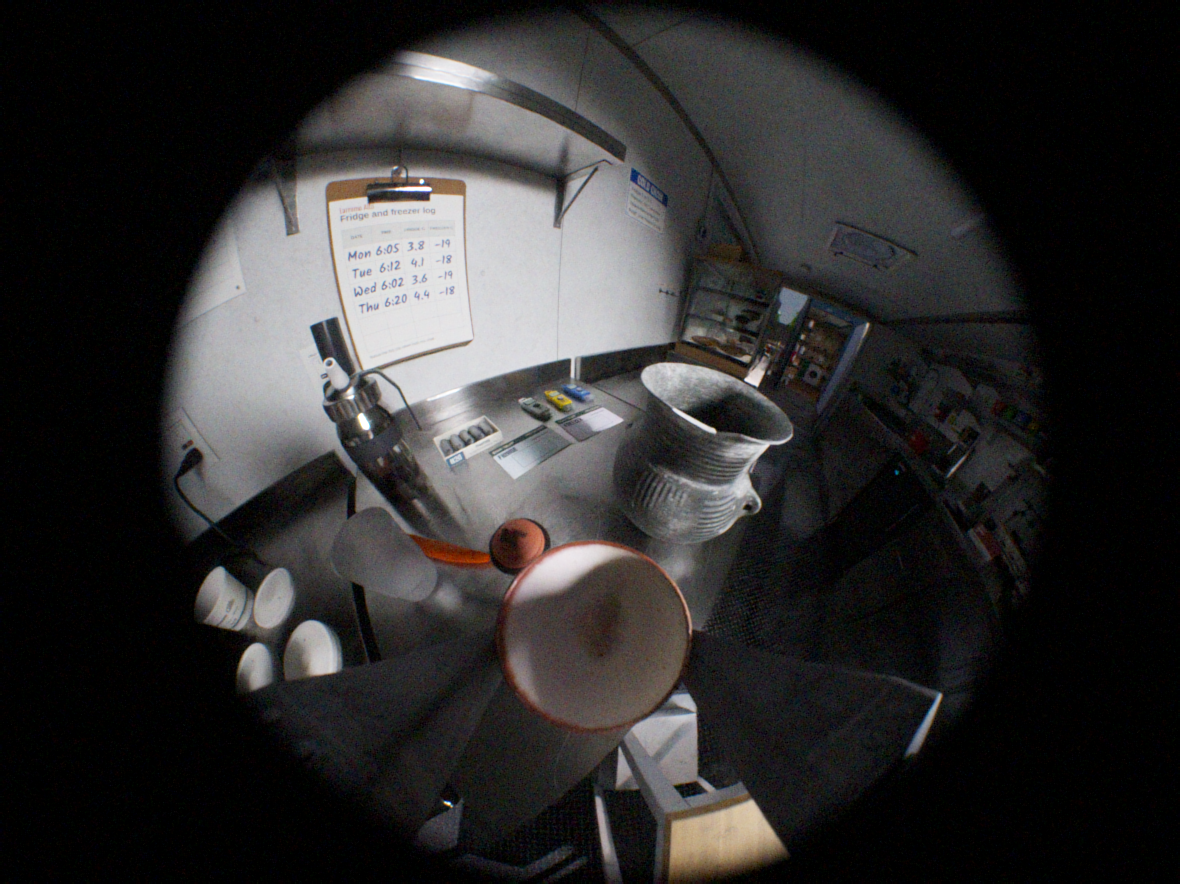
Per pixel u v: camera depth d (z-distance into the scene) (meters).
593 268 0.491
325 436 0.213
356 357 0.207
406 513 0.224
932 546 0.308
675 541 0.196
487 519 0.247
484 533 0.231
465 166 0.156
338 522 0.190
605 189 0.348
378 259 0.160
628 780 0.206
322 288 0.121
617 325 0.692
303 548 0.133
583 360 0.627
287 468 0.157
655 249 0.599
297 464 0.174
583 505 0.286
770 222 0.853
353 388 0.141
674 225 0.582
